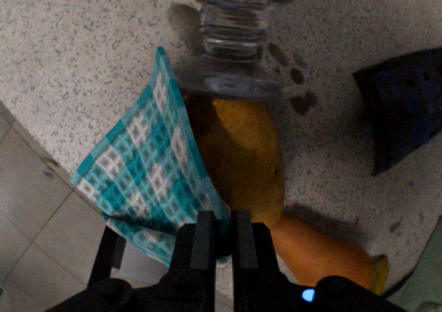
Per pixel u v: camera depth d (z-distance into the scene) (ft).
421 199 0.854
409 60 0.650
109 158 0.617
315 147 0.718
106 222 0.651
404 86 0.612
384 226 0.846
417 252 0.944
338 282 0.208
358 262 0.639
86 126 0.619
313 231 0.679
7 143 3.328
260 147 0.474
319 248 0.652
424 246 0.946
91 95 0.602
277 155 0.510
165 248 0.459
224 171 0.460
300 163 0.723
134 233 0.541
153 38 0.591
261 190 0.473
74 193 3.682
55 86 0.582
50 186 3.600
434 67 0.630
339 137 0.722
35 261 3.872
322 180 0.748
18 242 3.741
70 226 3.801
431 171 0.828
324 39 0.645
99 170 0.627
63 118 0.605
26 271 3.899
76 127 0.616
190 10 0.583
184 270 0.246
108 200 0.642
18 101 0.572
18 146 3.372
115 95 0.612
